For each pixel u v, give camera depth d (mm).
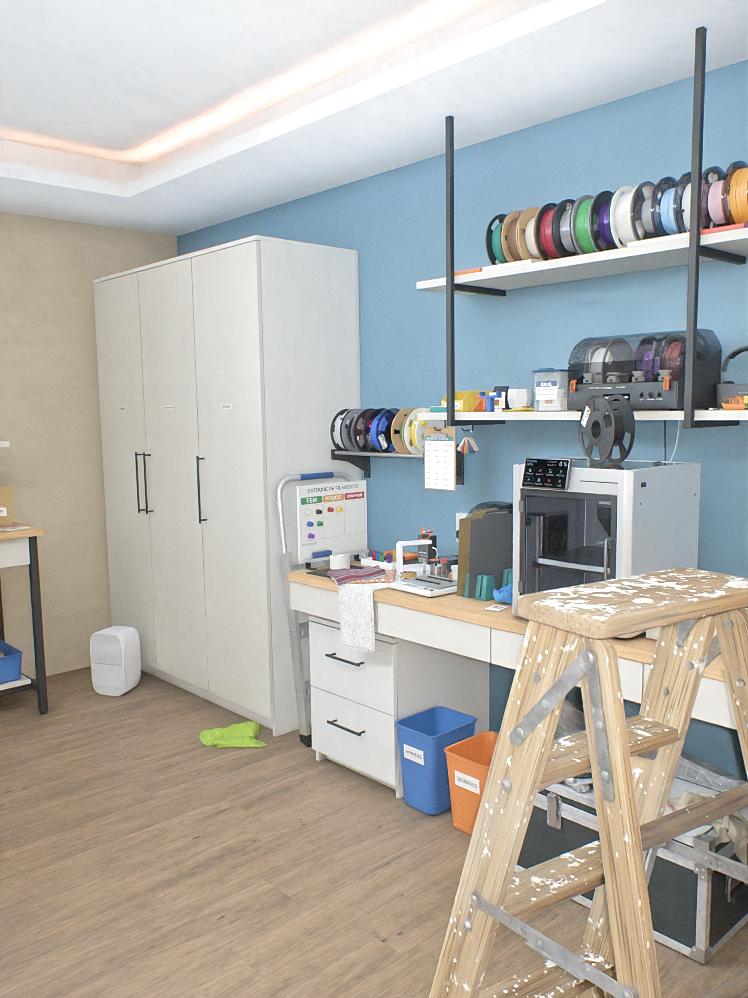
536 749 1291
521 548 2443
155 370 4060
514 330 3155
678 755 1518
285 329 3501
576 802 2357
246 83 3099
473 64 2460
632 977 1149
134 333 4178
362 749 3141
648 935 1138
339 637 3178
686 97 2595
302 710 3524
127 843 2760
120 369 4323
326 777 3231
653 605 1211
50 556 4484
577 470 2279
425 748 2873
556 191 2965
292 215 4052
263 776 3248
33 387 4352
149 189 3799
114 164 4046
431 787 2890
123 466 4401
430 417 3116
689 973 2092
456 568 3050
